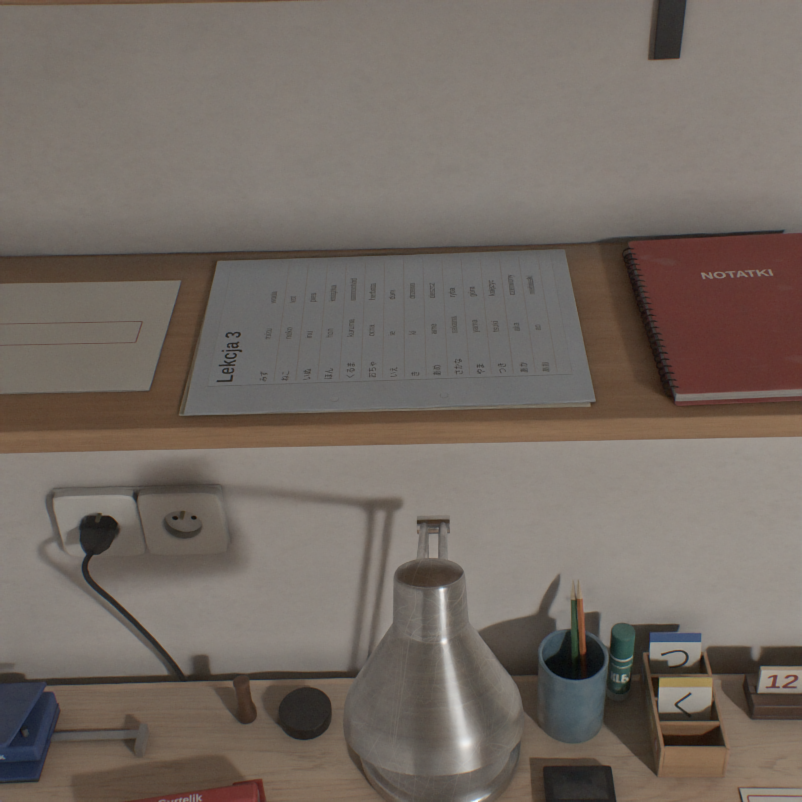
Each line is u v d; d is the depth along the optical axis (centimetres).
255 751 130.8
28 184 103.2
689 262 100.4
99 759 130.9
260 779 123.8
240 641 137.6
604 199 103.5
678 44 94.8
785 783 125.9
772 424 86.7
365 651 138.5
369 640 137.4
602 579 131.1
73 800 127.2
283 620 135.5
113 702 136.6
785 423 86.6
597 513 125.3
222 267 104.0
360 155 101.2
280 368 92.2
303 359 93.0
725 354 90.2
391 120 99.3
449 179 102.4
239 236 106.0
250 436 87.8
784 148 100.6
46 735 131.4
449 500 124.4
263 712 134.7
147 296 101.0
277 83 97.5
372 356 93.0
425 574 87.7
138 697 137.0
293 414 88.3
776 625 135.1
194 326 97.7
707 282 97.9
